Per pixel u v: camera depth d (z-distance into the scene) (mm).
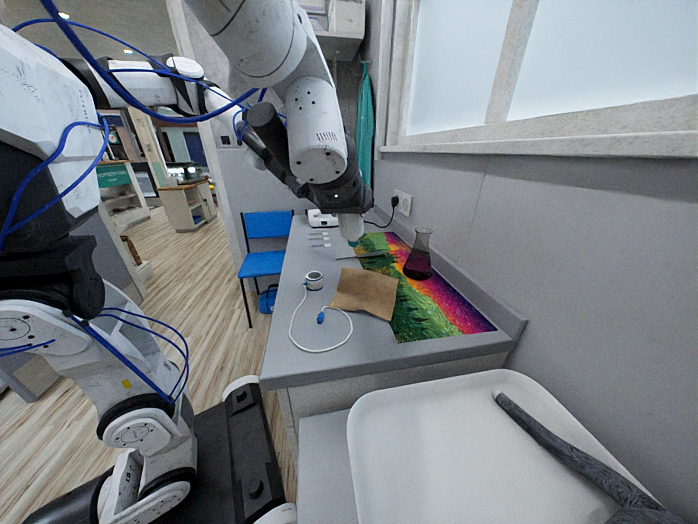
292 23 159
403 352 391
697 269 218
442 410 349
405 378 415
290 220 1750
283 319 467
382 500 259
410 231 830
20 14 2136
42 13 2123
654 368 252
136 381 505
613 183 275
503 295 451
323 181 270
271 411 1116
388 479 276
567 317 337
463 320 463
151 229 3683
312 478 312
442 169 625
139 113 4450
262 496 696
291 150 228
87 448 974
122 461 679
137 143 4669
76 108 351
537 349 388
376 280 535
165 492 626
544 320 372
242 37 148
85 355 413
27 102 264
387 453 299
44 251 361
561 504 256
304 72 235
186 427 625
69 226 351
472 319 466
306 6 1293
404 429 325
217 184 1616
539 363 386
